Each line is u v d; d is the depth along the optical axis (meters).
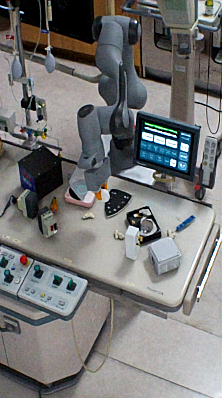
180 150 2.719
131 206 2.716
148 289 2.412
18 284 2.450
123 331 3.318
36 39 5.112
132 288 2.421
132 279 2.447
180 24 3.263
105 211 2.691
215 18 3.475
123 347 3.250
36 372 2.957
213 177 2.683
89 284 2.465
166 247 2.472
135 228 2.469
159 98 4.705
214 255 2.543
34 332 2.772
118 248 2.557
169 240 2.496
